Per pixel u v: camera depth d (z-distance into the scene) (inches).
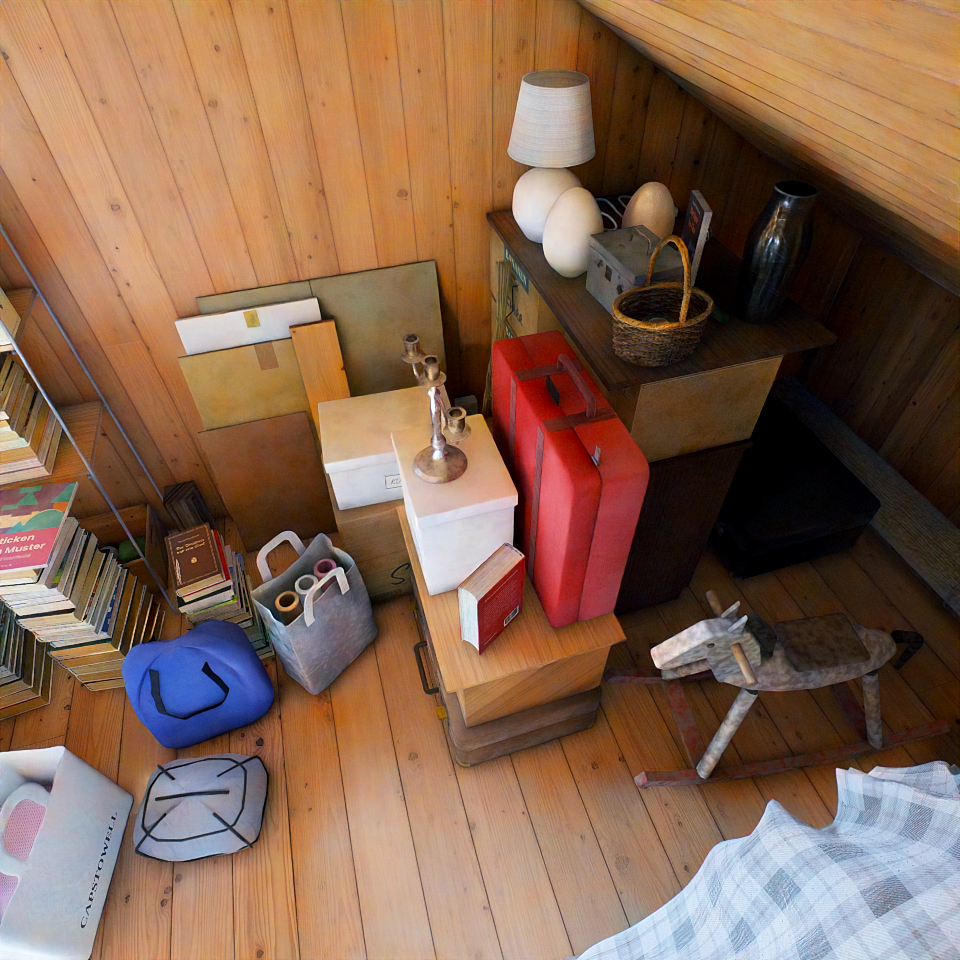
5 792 56.04
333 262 67.43
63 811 52.36
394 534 70.68
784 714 68.90
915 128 23.20
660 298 49.81
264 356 69.98
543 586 54.85
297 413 74.90
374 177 62.51
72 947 52.46
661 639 75.27
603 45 60.17
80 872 54.10
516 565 50.14
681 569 72.85
